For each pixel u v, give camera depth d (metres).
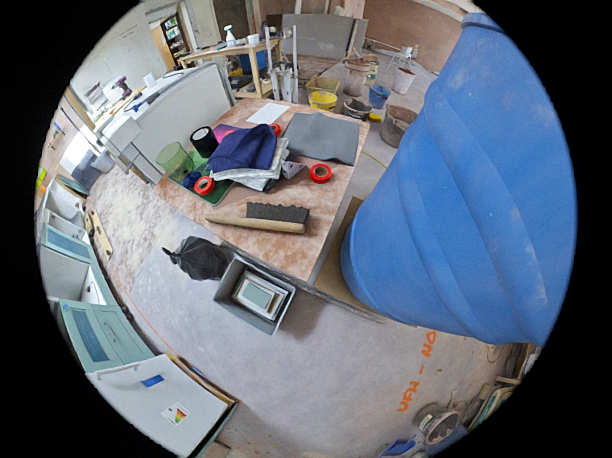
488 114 0.062
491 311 0.082
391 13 2.415
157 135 0.483
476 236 0.093
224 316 0.900
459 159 0.097
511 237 0.059
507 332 0.064
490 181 0.072
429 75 3.291
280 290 0.931
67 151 0.757
